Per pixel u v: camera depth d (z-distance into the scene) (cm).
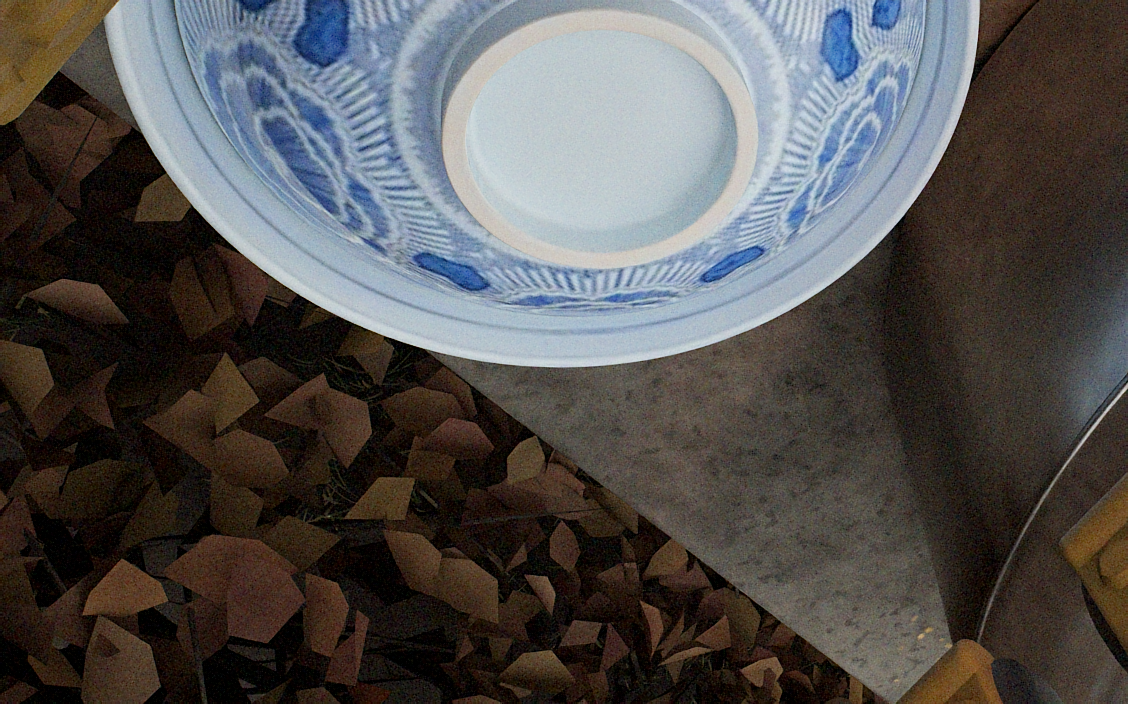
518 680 55.4
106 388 43.9
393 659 83.6
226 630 55.9
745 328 21.0
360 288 18.7
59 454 39.8
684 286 18.6
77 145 46.7
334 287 18.3
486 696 58.2
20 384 39.2
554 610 111.4
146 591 39.5
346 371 88.5
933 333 24.9
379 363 60.1
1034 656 20.3
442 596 52.7
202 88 16.4
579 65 15.4
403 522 55.9
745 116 15.9
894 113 19.2
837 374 31.5
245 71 15.3
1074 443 18.9
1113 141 21.1
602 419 30.0
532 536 73.2
